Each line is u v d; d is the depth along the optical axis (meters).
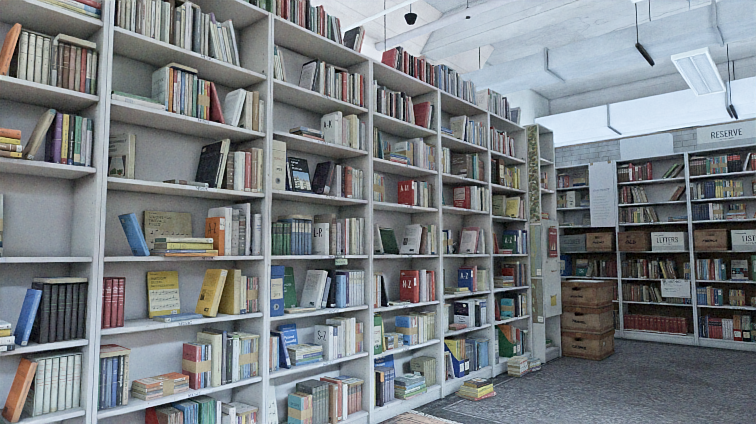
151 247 2.291
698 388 3.856
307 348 2.730
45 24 1.955
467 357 3.965
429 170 3.672
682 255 6.007
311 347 2.749
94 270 1.888
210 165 2.424
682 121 5.847
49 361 1.809
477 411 3.317
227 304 2.408
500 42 5.187
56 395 1.821
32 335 1.839
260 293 2.498
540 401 3.533
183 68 2.237
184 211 2.464
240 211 2.494
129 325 2.040
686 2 4.372
